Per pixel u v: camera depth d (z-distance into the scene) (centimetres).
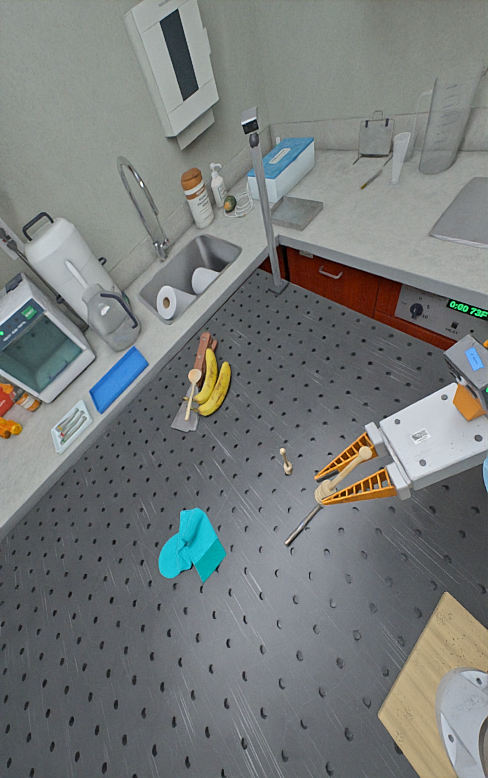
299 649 44.6
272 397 71.0
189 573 56.5
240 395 75.0
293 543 52.5
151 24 88.4
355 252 85.7
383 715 37.3
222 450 68.3
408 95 95.2
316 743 38.9
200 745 43.0
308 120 127.8
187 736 44.1
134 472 74.6
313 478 57.2
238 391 76.0
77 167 98.9
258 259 105.0
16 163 88.1
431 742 34.8
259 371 78.3
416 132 98.5
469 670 35.4
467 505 46.2
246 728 42.2
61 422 93.1
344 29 97.4
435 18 80.0
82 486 78.7
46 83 84.9
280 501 57.3
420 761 34.4
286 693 42.5
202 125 116.6
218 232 124.9
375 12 88.8
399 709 37.1
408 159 100.8
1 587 71.1
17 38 77.4
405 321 90.2
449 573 42.8
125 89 98.5
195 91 106.9
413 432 26.8
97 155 101.4
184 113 106.4
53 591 65.3
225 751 41.7
